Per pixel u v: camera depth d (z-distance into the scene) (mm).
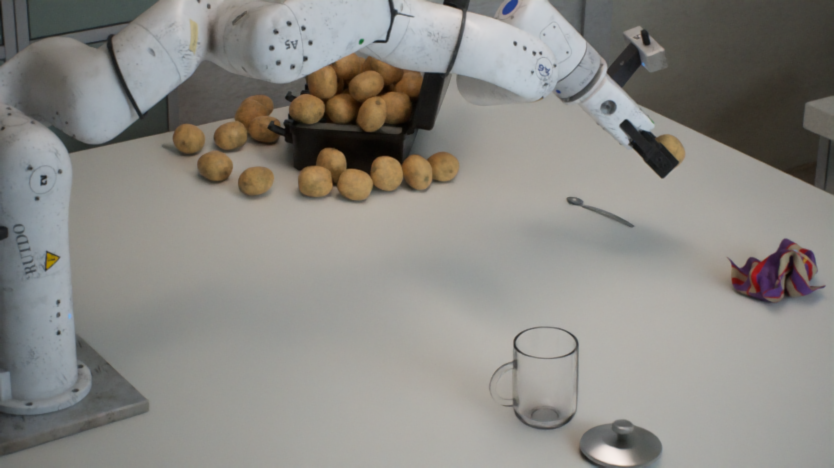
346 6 2009
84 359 2118
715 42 4302
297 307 2280
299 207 2557
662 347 2202
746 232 2509
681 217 2550
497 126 2851
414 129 2619
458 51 2143
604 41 3930
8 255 1940
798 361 2177
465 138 2803
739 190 2640
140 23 1984
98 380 2074
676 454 1981
